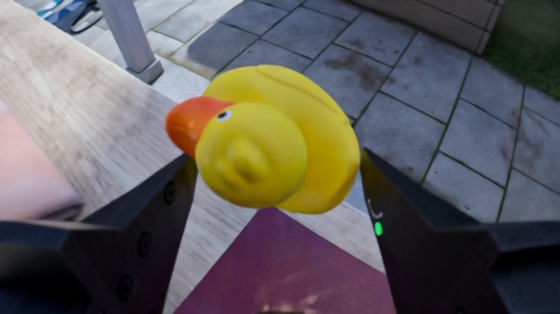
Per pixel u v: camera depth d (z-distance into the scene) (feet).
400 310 0.297
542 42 5.194
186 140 0.339
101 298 0.194
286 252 0.826
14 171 0.867
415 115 4.202
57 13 7.173
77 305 0.176
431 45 5.075
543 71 4.681
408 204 0.284
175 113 0.321
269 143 0.305
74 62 1.409
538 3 6.101
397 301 0.305
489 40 5.196
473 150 3.821
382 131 4.080
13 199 0.772
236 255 0.827
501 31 5.392
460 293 0.196
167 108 1.150
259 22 5.629
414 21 5.333
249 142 0.300
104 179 0.987
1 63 1.525
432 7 4.864
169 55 5.286
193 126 0.328
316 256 0.814
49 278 0.173
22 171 0.886
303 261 0.809
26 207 0.769
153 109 1.153
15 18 1.888
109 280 0.210
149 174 0.990
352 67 4.793
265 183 0.311
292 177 0.326
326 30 5.374
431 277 0.241
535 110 4.155
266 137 0.306
